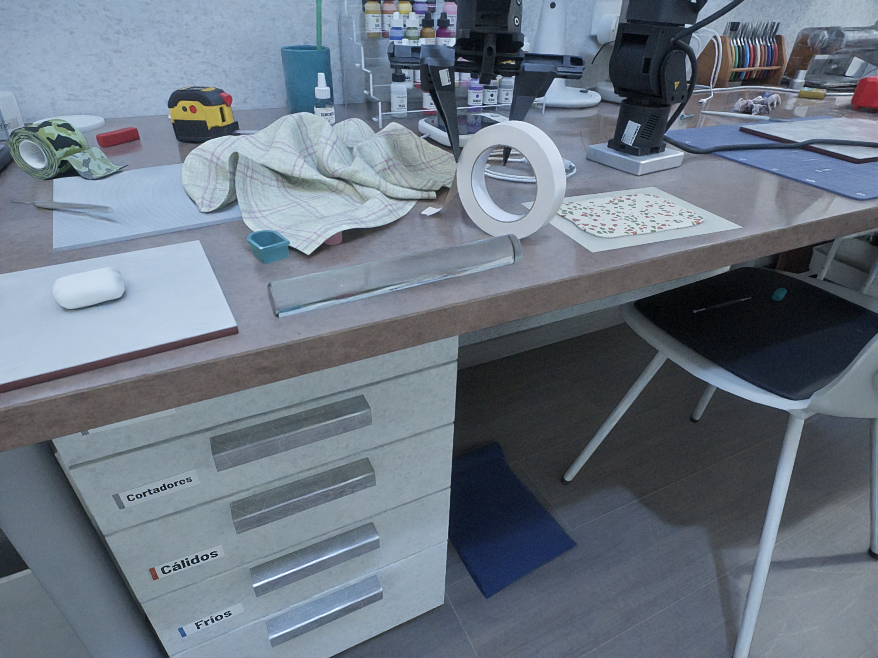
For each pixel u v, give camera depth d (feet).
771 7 4.417
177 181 1.902
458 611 3.044
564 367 5.025
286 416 1.780
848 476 3.972
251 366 1.091
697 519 3.615
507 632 2.952
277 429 1.728
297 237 1.477
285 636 2.301
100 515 1.659
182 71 2.843
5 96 2.450
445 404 2.110
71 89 2.676
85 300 1.128
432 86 1.568
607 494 3.775
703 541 3.472
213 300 1.189
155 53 2.752
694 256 1.571
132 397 1.010
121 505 1.673
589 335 5.499
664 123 2.139
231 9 2.798
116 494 1.644
